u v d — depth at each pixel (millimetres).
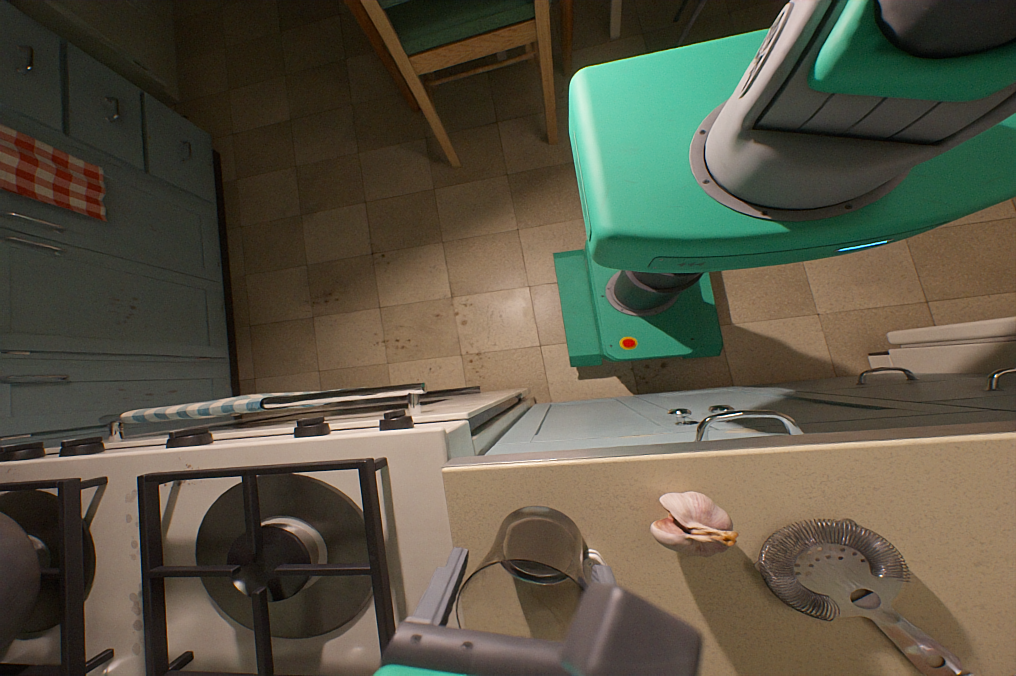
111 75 1090
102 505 394
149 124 1173
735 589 258
